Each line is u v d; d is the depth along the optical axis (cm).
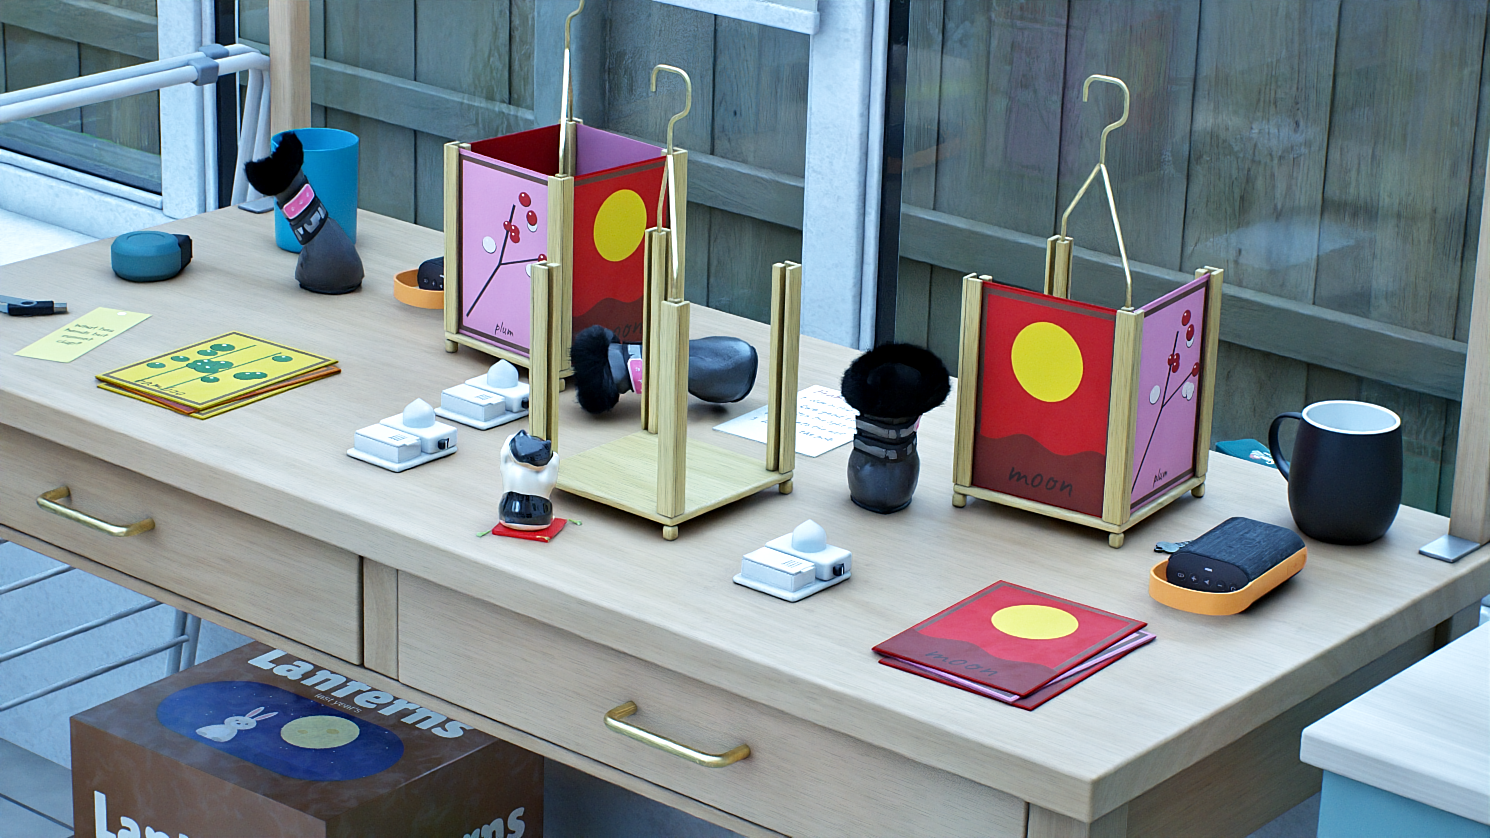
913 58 490.7
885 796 242.5
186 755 320.2
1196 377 271.5
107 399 290.3
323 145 335.6
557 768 351.3
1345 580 260.2
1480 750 227.1
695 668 247.1
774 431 271.8
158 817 322.8
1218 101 459.9
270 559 280.0
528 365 297.1
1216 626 250.9
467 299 301.9
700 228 524.8
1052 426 265.7
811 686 240.1
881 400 262.6
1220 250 465.4
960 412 269.5
